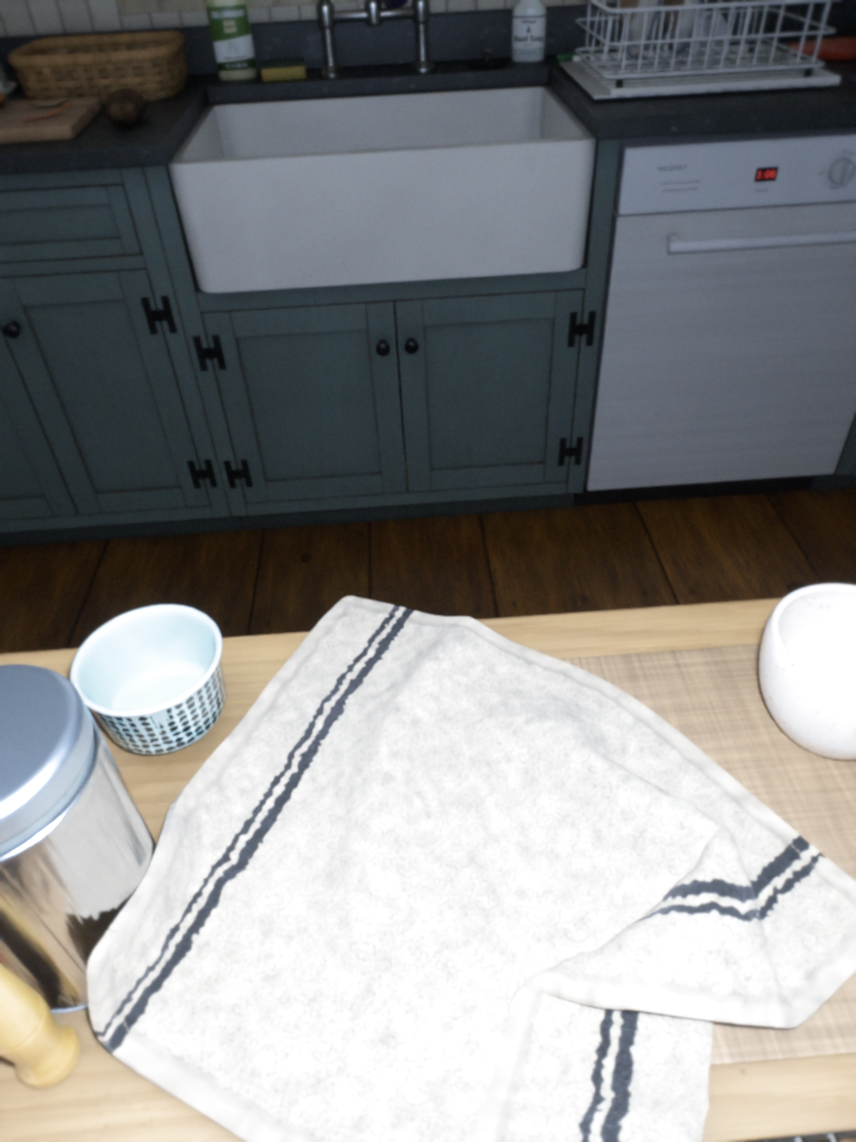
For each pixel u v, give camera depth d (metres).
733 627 0.522
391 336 1.623
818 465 1.889
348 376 1.683
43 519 1.866
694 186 1.455
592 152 1.408
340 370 1.672
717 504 2.021
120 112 1.413
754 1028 0.342
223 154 1.761
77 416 1.705
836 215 1.509
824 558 1.852
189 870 0.393
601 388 1.719
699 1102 0.308
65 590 1.871
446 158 1.388
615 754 0.443
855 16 1.804
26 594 1.866
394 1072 0.330
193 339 1.599
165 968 0.365
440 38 1.783
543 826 0.412
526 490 1.897
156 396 1.678
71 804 0.298
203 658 0.488
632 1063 0.322
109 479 1.813
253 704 0.489
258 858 0.407
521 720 0.449
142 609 0.473
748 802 0.418
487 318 1.611
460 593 1.811
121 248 1.478
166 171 1.397
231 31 1.678
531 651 0.504
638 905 0.379
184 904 0.386
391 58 1.802
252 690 0.498
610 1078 0.318
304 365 1.660
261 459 1.803
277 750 0.457
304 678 0.495
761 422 1.801
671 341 1.657
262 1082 0.331
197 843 0.406
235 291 1.523
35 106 1.511
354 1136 0.311
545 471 1.864
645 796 0.393
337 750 0.452
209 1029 0.347
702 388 1.734
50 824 0.292
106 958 0.325
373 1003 0.347
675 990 0.327
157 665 0.495
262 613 1.787
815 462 1.883
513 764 0.436
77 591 1.867
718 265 1.558
